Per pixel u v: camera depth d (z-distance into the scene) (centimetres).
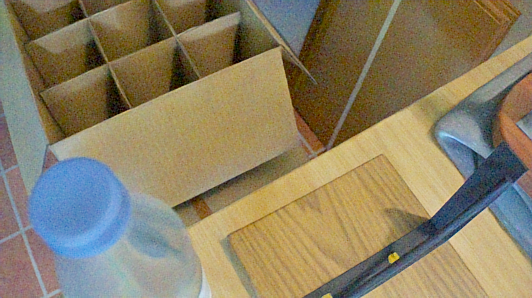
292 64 119.6
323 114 122.6
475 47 73.5
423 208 35.5
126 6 63.4
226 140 58.1
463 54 76.2
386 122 41.7
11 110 60.7
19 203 118.1
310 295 31.7
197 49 63.9
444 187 38.4
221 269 34.6
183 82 68.2
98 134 50.2
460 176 39.0
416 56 86.1
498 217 36.7
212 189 78.2
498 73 45.2
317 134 129.1
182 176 57.5
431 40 81.3
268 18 122.1
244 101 56.9
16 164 124.1
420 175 39.0
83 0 69.7
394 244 33.7
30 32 69.0
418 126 41.6
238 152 59.7
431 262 33.3
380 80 97.9
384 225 34.7
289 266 33.0
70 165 14.7
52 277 108.3
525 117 34.8
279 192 38.0
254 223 34.7
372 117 105.1
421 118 42.0
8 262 109.7
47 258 110.7
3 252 110.9
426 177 38.9
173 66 64.1
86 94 59.4
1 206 117.4
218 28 62.7
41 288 106.7
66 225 13.7
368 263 33.0
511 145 33.7
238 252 33.5
